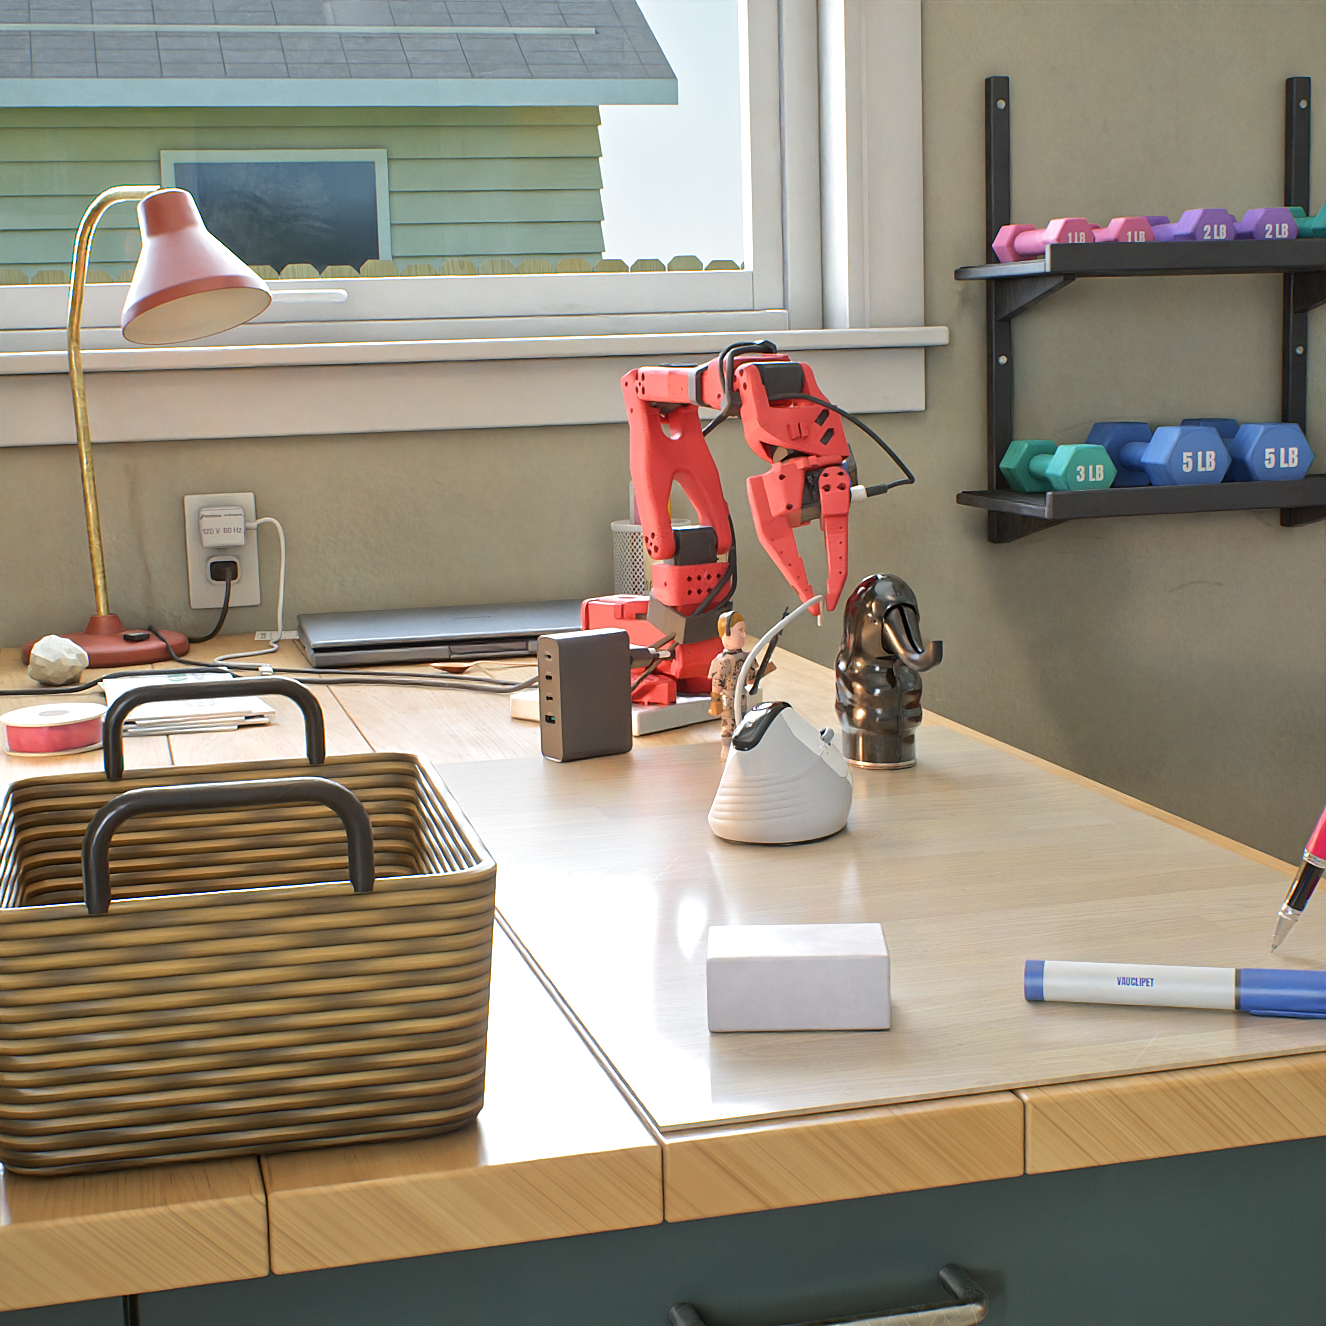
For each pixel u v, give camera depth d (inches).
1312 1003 34.96
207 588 86.71
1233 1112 33.03
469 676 73.19
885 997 35.00
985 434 94.46
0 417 83.50
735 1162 31.05
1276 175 96.30
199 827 38.96
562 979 38.45
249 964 29.95
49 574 85.29
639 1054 34.31
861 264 91.62
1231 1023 34.99
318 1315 31.38
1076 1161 32.45
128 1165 30.25
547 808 52.52
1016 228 89.40
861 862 46.29
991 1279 34.10
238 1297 31.04
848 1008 35.05
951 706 95.80
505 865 46.93
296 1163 30.45
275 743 62.82
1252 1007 35.28
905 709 55.66
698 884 44.83
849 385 92.01
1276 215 87.14
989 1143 32.04
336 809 29.83
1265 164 96.09
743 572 92.52
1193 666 98.56
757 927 36.72
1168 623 97.94
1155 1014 35.56
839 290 92.74
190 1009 29.90
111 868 38.66
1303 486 87.06
